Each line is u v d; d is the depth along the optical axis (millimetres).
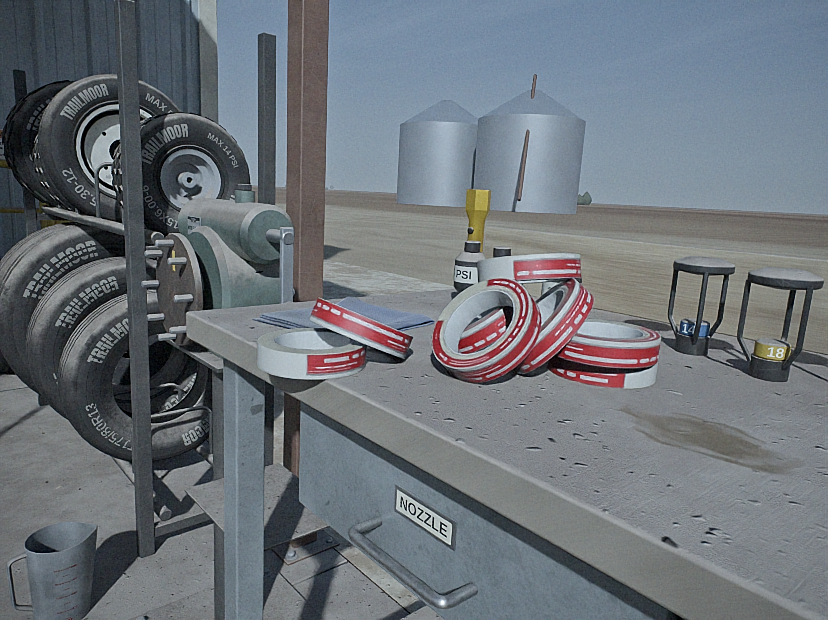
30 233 2719
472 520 502
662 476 405
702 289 712
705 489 390
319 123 1616
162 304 1292
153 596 1603
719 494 385
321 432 675
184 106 4381
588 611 421
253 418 858
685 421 509
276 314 816
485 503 427
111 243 2452
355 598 1633
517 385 586
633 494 378
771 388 621
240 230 1126
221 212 1208
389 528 592
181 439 2178
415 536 562
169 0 4201
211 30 4380
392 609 1598
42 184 2370
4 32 3658
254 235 1135
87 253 2404
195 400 2351
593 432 476
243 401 843
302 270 1664
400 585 1699
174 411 2069
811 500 384
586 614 423
